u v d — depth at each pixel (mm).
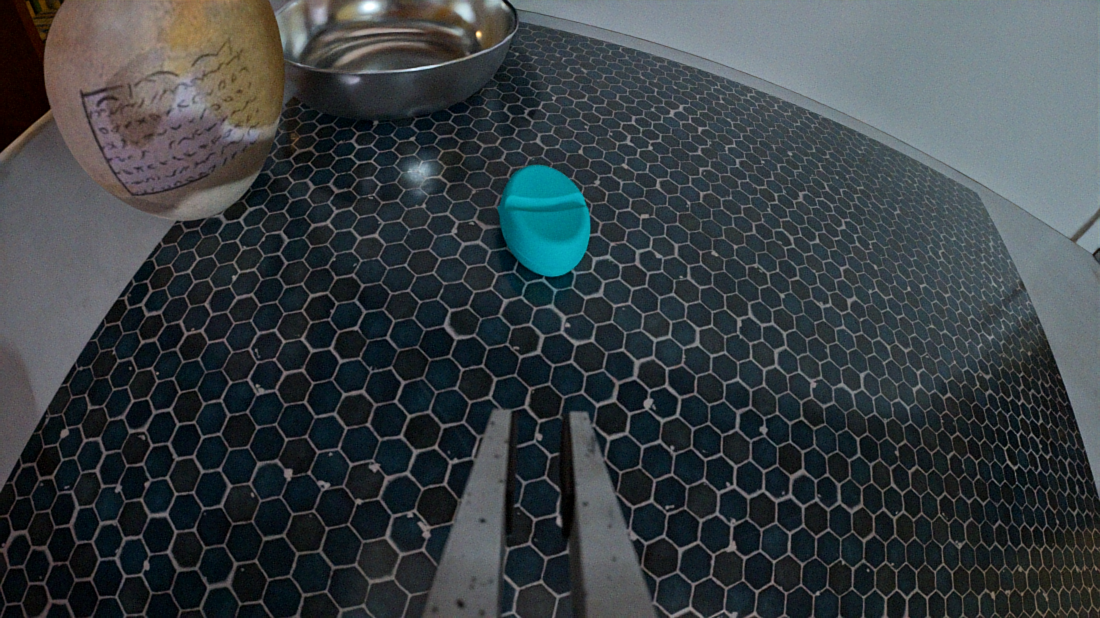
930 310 408
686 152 474
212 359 268
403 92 381
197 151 244
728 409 310
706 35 607
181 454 229
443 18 533
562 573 235
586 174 425
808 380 334
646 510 263
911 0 472
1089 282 560
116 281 284
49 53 172
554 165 425
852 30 536
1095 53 400
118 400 236
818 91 622
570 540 121
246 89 251
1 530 166
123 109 196
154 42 189
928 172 594
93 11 168
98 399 232
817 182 494
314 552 218
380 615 207
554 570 236
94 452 213
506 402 290
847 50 560
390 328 305
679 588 237
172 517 208
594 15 622
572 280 352
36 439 204
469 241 358
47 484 192
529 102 481
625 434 289
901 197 524
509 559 236
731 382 323
